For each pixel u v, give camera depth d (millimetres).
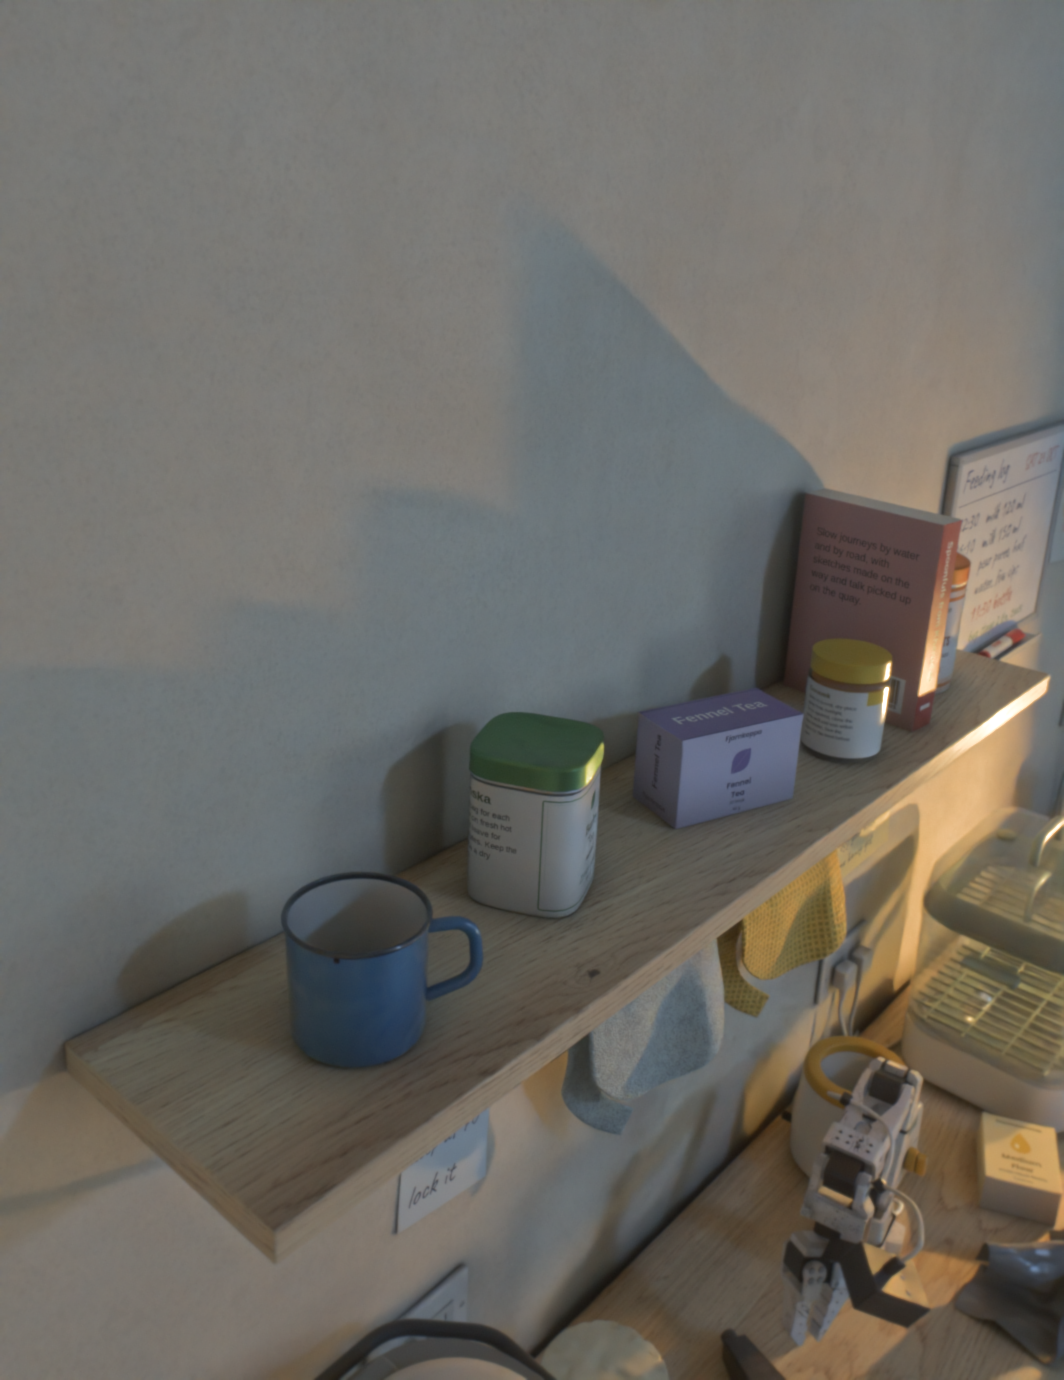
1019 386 1618
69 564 647
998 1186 1413
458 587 881
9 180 576
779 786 1028
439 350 811
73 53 585
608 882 903
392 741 868
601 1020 781
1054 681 2069
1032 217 1513
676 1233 1377
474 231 809
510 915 858
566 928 845
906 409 1373
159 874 741
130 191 623
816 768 1097
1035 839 1532
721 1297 1299
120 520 663
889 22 1144
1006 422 1614
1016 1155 1444
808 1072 1441
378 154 735
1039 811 2195
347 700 825
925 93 1229
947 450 1489
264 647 760
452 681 901
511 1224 1153
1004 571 1717
